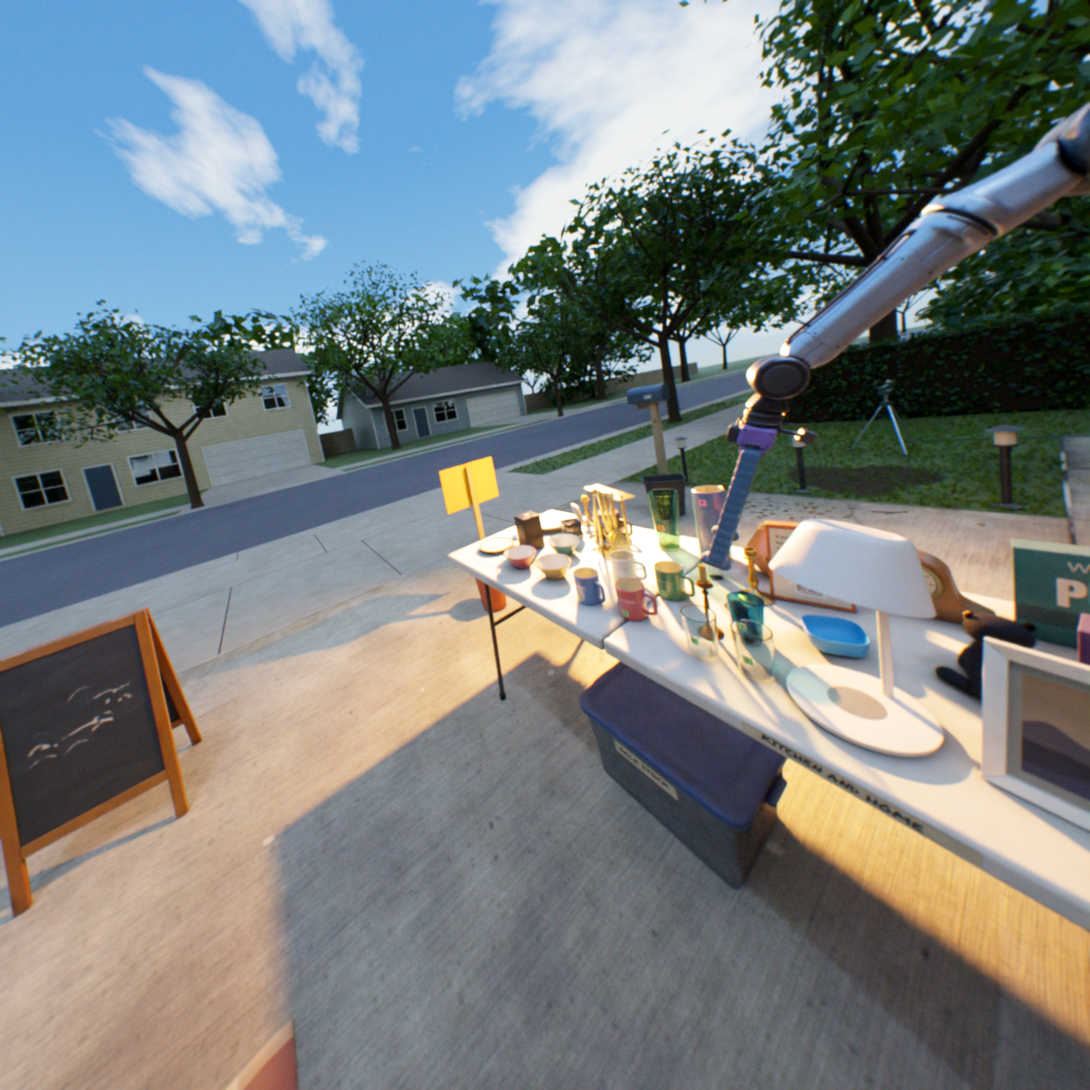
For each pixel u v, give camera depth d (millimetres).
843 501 3021
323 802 1382
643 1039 757
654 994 809
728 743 1048
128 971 1018
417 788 1364
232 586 3876
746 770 973
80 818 1315
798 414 6276
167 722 1479
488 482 2495
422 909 1025
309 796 1416
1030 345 4325
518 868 1073
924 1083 658
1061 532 2089
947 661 704
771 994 780
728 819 876
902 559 543
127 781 1393
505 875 1063
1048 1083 638
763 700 699
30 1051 907
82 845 1401
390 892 1077
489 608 1659
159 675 1509
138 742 1432
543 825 1168
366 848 1202
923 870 913
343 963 951
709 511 1173
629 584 1056
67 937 1123
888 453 3887
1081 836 446
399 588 3044
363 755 1548
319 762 1556
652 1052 741
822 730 625
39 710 1335
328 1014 872
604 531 1393
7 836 1233
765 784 929
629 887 987
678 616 983
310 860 1199
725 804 907
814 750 597
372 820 1284
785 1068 697
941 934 813
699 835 987
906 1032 709
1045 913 813
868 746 578
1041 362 4290
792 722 648
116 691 1438
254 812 1396
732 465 4629
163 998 953
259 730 1801
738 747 1032
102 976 1018
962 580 1869
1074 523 2147
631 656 881
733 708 696
